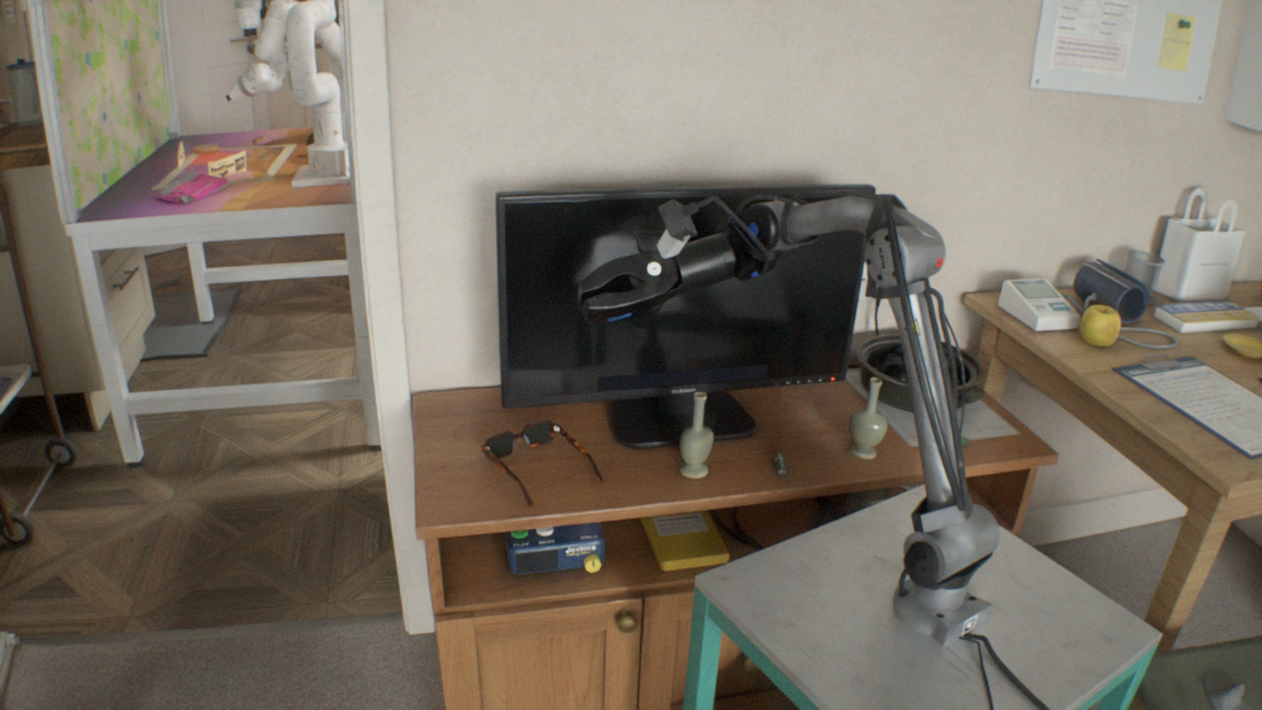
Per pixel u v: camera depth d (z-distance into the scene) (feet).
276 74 8.576
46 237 7.371
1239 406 4.399
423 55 4.439
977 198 5.599
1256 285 6.400
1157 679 3.796
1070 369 4.824
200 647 5.783
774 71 4.915
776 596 3.523
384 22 4.283
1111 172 5.756
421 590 5.912
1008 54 5.185
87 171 7.135
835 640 3.295
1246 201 6.179
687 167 5.060
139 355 9.774
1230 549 7.137
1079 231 5.913
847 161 5.271
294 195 7.371
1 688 3.533
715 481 4.482
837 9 4.828
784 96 4.996
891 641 3.291
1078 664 3.158
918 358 2.808
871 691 3.054
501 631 4.473
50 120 6.238
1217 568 6.895
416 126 4.597
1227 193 6.096
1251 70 5.460
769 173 5.192
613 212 4.315
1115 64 5.349
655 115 4.878
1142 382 4.628
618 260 3.780
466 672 4.548
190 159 8.673
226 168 7.880
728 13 4.706
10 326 7.627
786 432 4.956
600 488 4.389
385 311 4.976
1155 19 5.267
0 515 6.923
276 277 10.703
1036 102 5.380
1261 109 5.429
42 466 7.671
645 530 5.061
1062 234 5.889
